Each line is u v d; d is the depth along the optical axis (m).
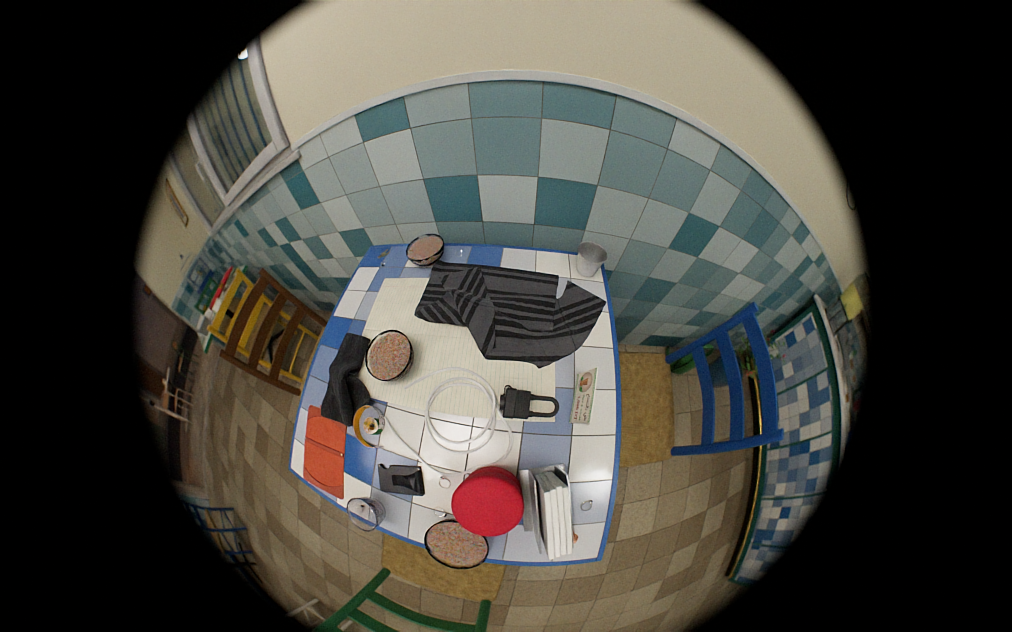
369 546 0.535
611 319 0.416
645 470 0.762
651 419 0.544
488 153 0.398
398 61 0.178
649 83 0.166
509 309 0.424
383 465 0.279
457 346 0.398
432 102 0.284
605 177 0.399
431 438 0.306
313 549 0.380
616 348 0.382
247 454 0.626
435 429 0.318
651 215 0.449
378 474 0.264
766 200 0.211
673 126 0.226
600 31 0.098
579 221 0.530
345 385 0.322
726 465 0.614
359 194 0.498
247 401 0.890
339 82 0.178
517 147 0.378
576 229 0.556
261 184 0.350
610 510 0.226
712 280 0.568
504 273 0.483
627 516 0.634
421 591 0.391
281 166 0.324
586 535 0.205
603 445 0.292
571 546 0.138
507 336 0.399
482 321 0.400
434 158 0.413
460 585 0.270
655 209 0.430
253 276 1.025
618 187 0.412
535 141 0.359
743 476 0.498
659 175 0.345
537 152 0.382
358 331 0.420
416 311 0.434
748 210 0.280
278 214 0.517
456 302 0.417
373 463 0.279
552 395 0.345
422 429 0.318
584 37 0.122
